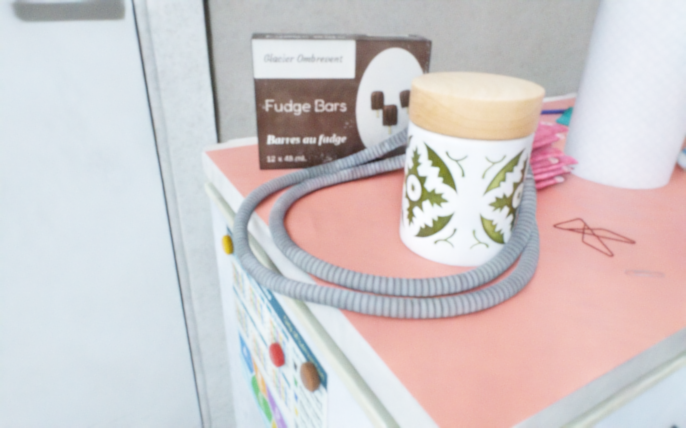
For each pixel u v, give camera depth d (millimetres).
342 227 445
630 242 429
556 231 450
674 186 557
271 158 561
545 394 273
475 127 335
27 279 699
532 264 372
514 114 333
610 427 363
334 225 448
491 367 291
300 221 454
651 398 387
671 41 474
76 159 666
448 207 369
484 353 301
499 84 371
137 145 699
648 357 328
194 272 820
